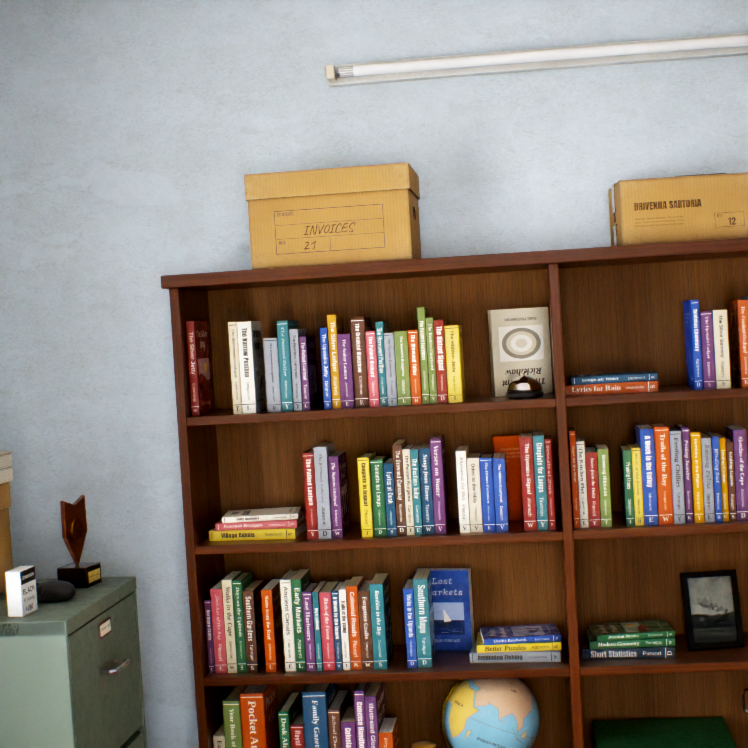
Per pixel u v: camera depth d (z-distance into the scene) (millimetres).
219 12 3395
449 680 3370
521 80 3311
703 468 3036
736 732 3290
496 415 3332
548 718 3343
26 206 3473
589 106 3294
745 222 3010
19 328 3487
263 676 3134
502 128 3321
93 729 2730
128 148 3435
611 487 3305
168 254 3433
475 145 3330
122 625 2959
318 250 3089
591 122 3295
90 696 2724
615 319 3289
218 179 3410
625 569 3308
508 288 3317
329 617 3154
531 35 3304
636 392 3067
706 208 3015
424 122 3343
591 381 3086
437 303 3340
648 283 3277
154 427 3453
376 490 3129
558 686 3338
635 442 3294
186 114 3414
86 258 3459
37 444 3492
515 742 3111
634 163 3286
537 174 3315
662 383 3281
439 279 3337
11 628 2617
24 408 3493
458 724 3134
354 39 3357
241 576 3239
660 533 3013
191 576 3143
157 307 3441
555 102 3303
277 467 3402
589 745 3334
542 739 3347
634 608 3309
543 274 3306
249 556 3419
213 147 3409
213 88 3403
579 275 3296
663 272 3271
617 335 3290
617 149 3290
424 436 3355
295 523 3183
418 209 3319
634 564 3305
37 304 3479
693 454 3036
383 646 3133
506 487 3106
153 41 3418
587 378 3087
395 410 3074
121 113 3434
